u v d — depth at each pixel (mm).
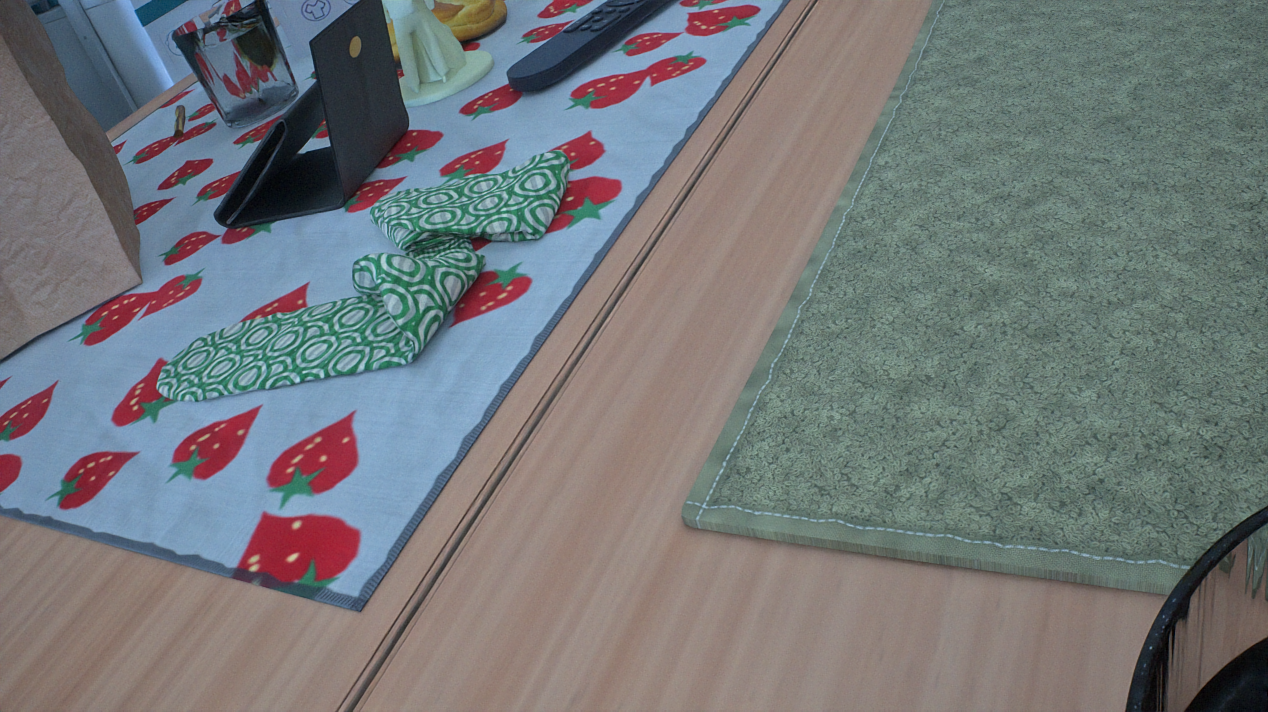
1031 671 223
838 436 299
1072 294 319
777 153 466
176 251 595
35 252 539
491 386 377
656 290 400
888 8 581
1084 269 328
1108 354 292
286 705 278
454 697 265
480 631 282
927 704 224
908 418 296
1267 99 381
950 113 442
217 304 512
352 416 388
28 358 537
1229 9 456
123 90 2135
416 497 337
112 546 366
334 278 493
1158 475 251
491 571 300
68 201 528
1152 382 278
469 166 556
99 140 648
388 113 597
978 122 428
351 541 328
